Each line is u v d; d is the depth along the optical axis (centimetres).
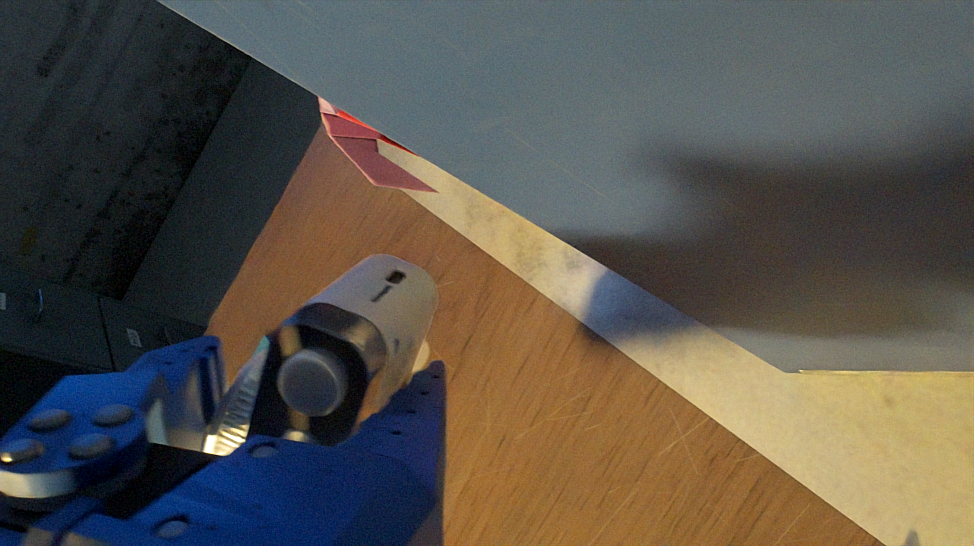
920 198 9.5
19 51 251.2
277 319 43.4
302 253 44.1
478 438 28.2
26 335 160.4
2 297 169.7
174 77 281.2
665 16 7.1
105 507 10.4
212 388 17.3
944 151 8.4
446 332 31.8
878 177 9.2
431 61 8.6
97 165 279.6
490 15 7.6
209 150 291.4
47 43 254.6
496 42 8.0
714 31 7.2
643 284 15.1
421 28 8.0
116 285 302.5
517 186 11.6
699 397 22.1
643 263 13.9
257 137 258.4
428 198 36.3
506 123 9.7
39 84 258.5
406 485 10.5
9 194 267.8
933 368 17.1
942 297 12.7
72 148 272.6
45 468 10.1
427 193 36.5
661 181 10.5
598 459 24.0
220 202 262.2
